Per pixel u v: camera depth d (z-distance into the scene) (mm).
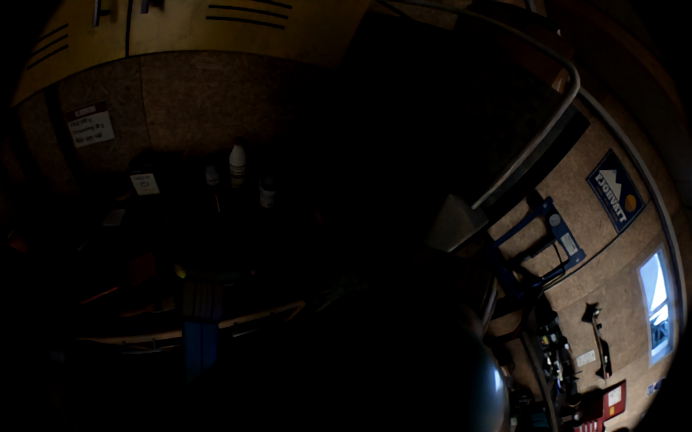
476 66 252
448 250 284
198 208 536
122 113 278
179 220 425
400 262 375
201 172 624
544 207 935
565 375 632
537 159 208
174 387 548
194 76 368
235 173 597
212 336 178
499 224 1514
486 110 265
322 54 299
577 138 139
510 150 245
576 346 669
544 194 1110
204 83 404
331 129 698
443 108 337
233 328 780
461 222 260
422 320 60
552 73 158
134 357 496
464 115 303
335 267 1302
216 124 537
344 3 220
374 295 83
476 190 313
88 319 141
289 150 803
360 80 526
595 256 680
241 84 476
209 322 187
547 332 794
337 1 213
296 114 674
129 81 232
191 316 168
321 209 840
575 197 857
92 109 176
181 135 484
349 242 691
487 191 250
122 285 268
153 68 264
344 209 691
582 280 777
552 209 881
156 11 83
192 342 154
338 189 708
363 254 631
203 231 501
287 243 580
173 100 380
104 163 319
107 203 339
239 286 447
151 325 271
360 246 639
